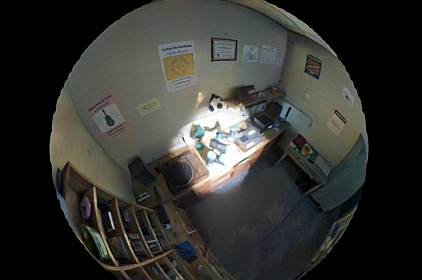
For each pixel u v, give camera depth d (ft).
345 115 2.197
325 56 1.466
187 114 3.750
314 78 3.074
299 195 5.453
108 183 2.217
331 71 1.786
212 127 4.979
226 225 4.923
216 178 5.023
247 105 3.971
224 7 1.210
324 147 4.161
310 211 4.612
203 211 5.437
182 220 3.982
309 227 3.925
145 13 0.646
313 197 4.854
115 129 2.536
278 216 4.911
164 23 1.259
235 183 6.409
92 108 1.683
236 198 5.832
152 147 3.849
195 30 1.773
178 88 2.895
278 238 4.076
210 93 3.625
